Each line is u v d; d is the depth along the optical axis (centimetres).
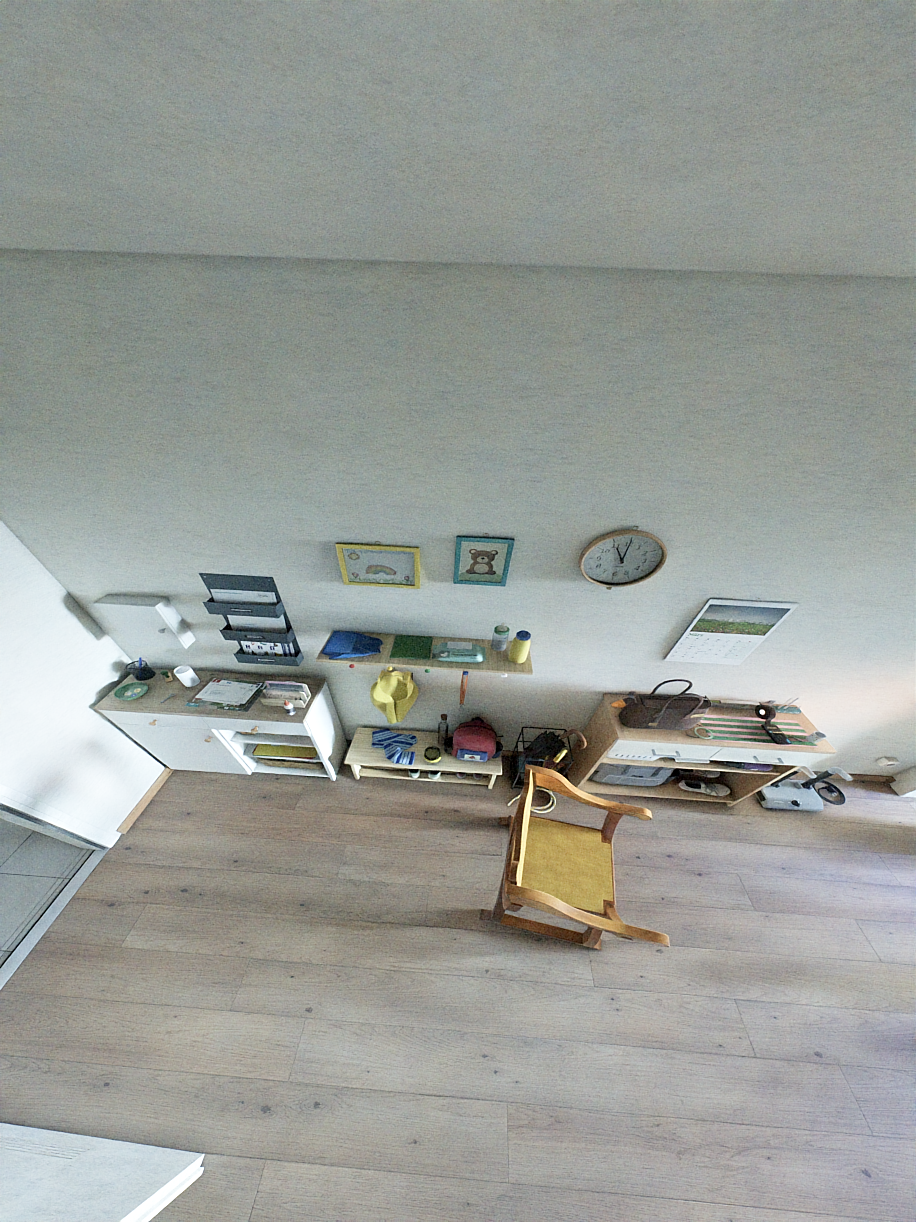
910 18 20.3
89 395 103.8
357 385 98.1
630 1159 124.8
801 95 26.4
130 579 154.2
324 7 21.0
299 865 192.3
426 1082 136.6
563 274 80.4
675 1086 137.6
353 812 215.2
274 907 177.6
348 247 70.9
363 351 92.6
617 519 121.3
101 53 25.0
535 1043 145.1
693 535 123.8
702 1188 120.8
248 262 82.1
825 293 80.1
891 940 174.8
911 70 23.8
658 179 39.5
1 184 47.5
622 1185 120.8
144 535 137.5
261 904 178.4
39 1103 130.2
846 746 216.1
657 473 109.8
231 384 99.7
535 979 160.0
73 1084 133.7
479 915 177.6
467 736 197.1
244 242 70.2
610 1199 118.7
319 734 196.0
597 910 151.8
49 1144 117.1
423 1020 149.2
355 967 161.4
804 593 138.3
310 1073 137.4
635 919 178.3
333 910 177.4
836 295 80.2
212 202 50.8
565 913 126.7
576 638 163.6
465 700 205.3
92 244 76.1
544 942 170.2
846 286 79.1
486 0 20.2
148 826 205.5
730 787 224.5
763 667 170.0
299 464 114.5
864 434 99.1
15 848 194.6
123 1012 148.4
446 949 167.1
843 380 90.9
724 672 174.3
